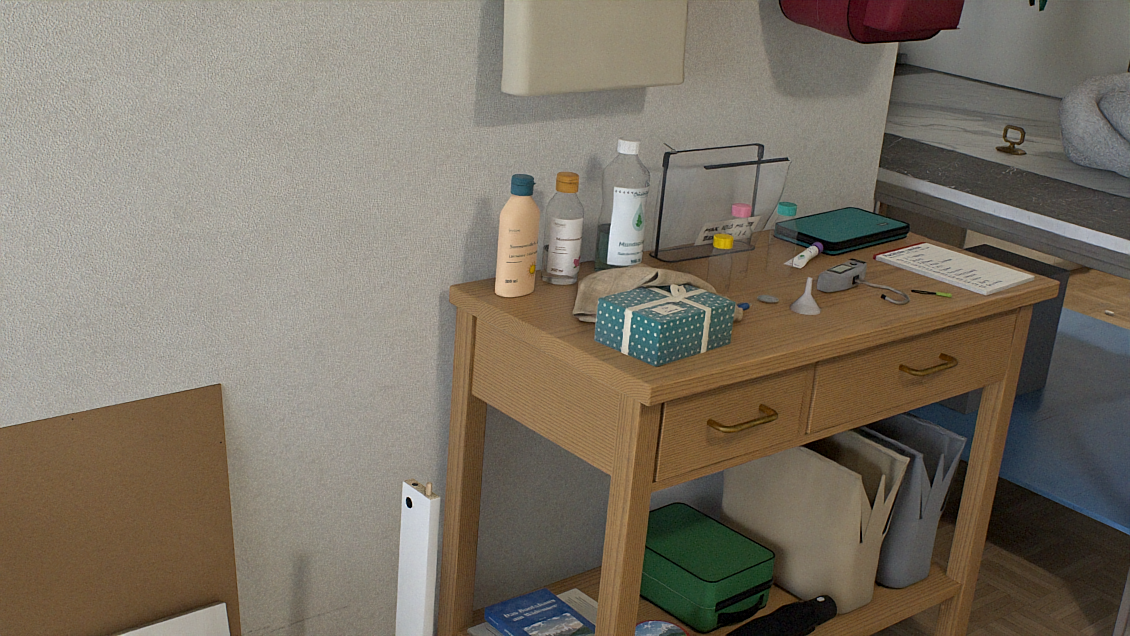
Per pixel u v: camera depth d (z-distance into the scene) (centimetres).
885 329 202.4
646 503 185.1
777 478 237.2
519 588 236.7
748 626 219.8
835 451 243.1
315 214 188.0
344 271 193.9
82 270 169.5
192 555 187.6
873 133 259.5
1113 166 297.6
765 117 239.2
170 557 185.6
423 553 181.2
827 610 228.6
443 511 220.0
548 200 213.7
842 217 247.8
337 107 185.0
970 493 244.0
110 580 180.7
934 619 275.4
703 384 180.2
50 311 168.5
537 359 194.2
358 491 207.7
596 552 246.5
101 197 168.2
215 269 181.0
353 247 193.6
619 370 178.1
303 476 200.4
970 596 250.9
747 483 242.8
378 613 218.0
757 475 240.5
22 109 158.9
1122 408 323.9
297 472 199.5
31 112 159.7
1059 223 261.0
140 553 182.8
